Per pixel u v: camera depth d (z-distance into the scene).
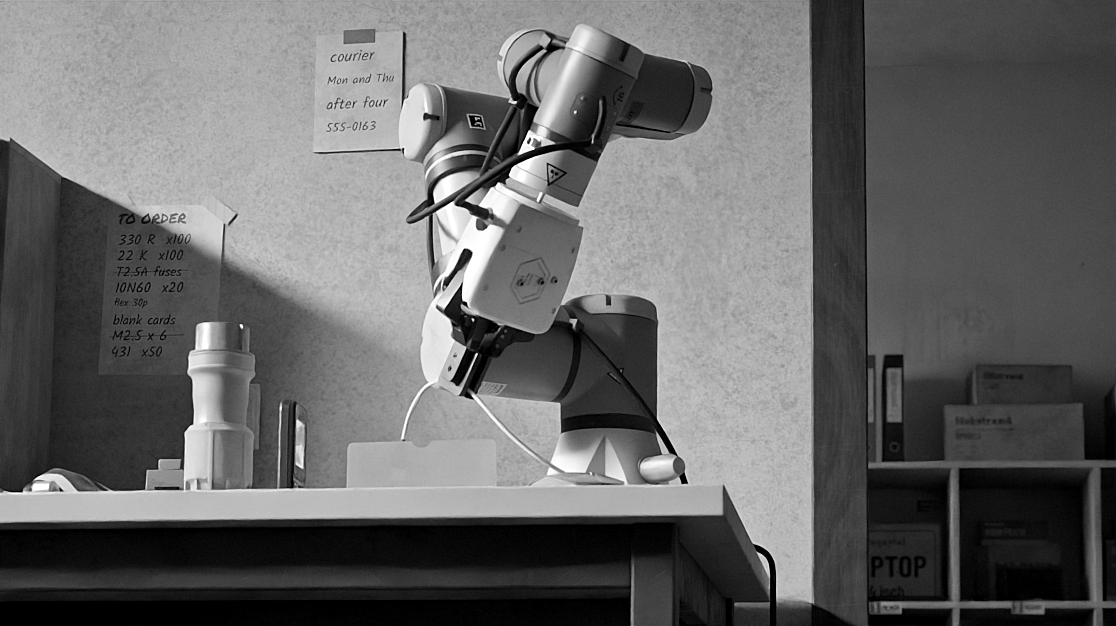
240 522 1.560
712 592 1.996
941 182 5.840
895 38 5.662
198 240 2.383
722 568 1.882
